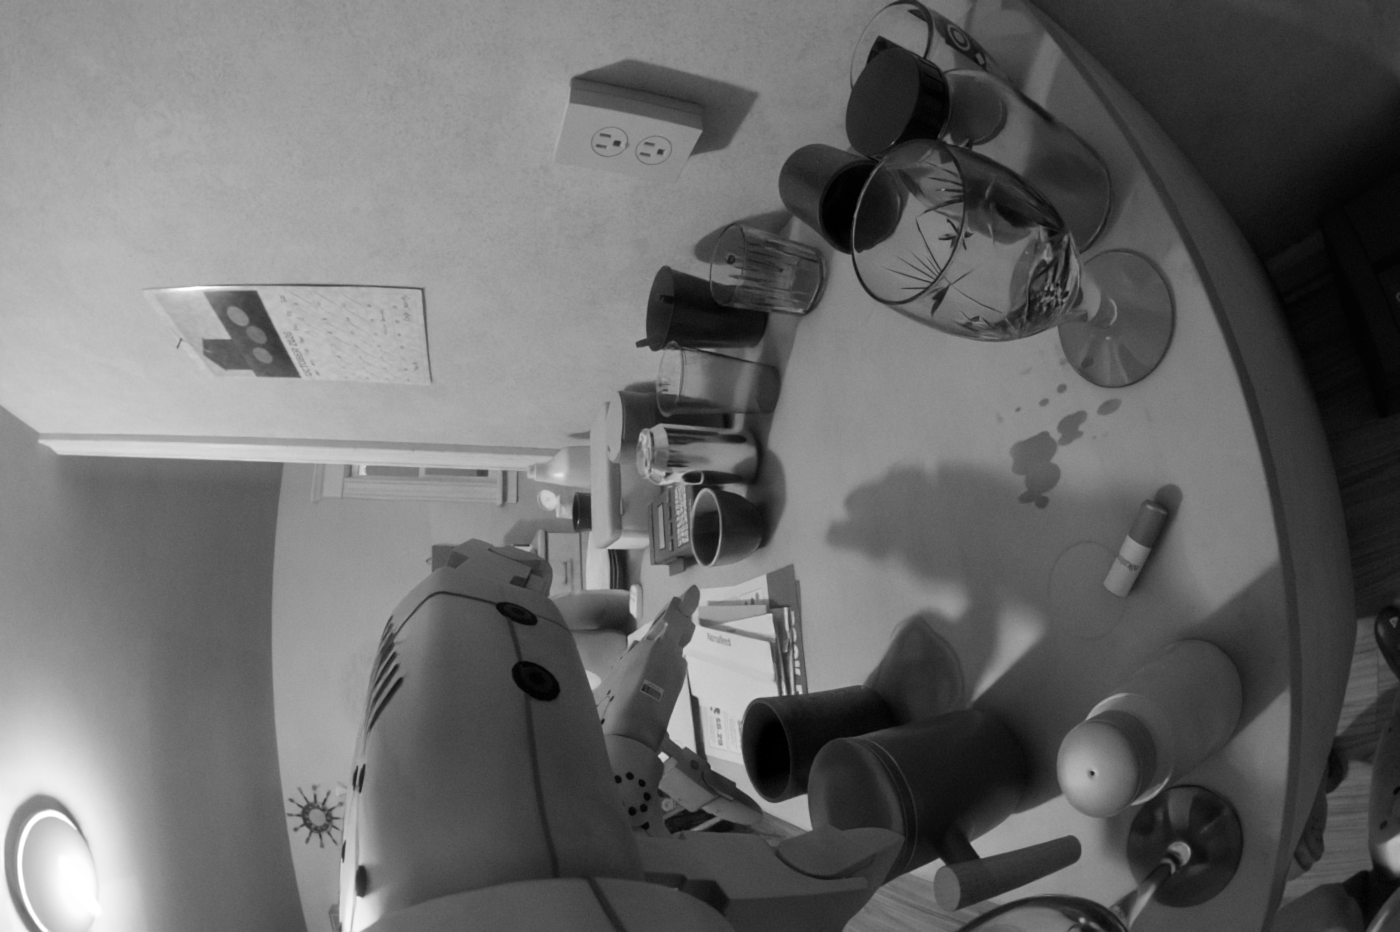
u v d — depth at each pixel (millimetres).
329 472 2910
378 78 337
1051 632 276
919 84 182
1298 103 249
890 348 423
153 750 1160
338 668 2669
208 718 1645
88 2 125
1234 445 177
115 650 1058
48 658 715
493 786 62
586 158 432
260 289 555
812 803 293
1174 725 141
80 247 361
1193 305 193
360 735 89
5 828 358
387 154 420
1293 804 127
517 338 781
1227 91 289
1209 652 173
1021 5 253
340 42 291
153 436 889
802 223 545
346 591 2803
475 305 688
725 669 631
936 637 365
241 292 550
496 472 3365
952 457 361
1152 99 339
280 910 1832
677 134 414
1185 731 140
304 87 320
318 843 2311
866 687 407
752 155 483
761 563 612
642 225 576
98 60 182
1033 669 285
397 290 622
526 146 447
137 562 1252
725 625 653
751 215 570
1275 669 145
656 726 330
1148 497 223
